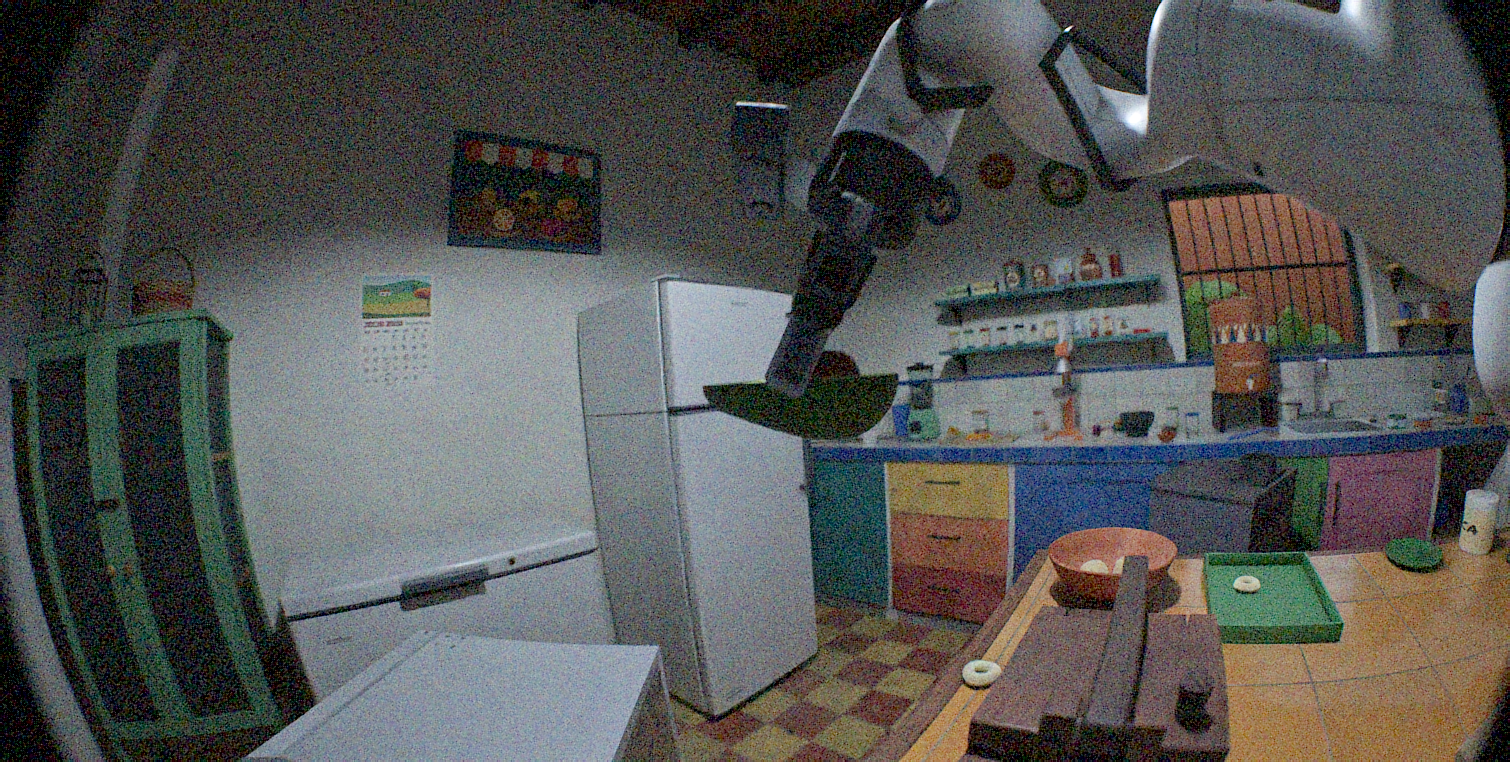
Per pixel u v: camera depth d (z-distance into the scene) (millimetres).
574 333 2027
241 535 936
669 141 2407
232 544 827
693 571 1621
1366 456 864
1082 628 420
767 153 254
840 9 2308
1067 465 1788
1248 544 868
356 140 1253
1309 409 1374
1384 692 138
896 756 374
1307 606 343
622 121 2184
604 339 1867
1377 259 972
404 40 1308
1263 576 464
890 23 2309
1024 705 326
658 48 2330
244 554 929
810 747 1476
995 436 2227
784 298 2002
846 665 2028
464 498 1643
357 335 1343
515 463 1812
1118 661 287
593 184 2058
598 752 428
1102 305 2122
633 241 2252
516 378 1828
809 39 2619
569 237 1982
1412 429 704
